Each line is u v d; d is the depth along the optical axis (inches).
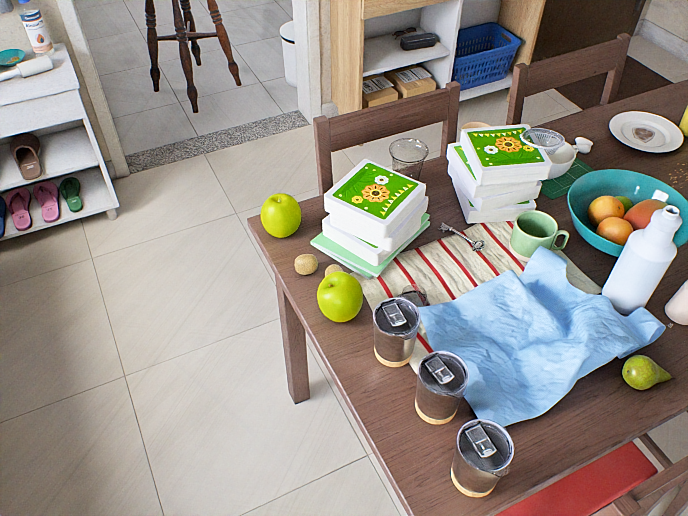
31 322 84.75
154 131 116.47
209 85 128.04
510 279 46.91
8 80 79.89
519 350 45.48
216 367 79.65
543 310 45.67
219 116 120.02
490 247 53.11
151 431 73.35
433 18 108.06
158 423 74.08
